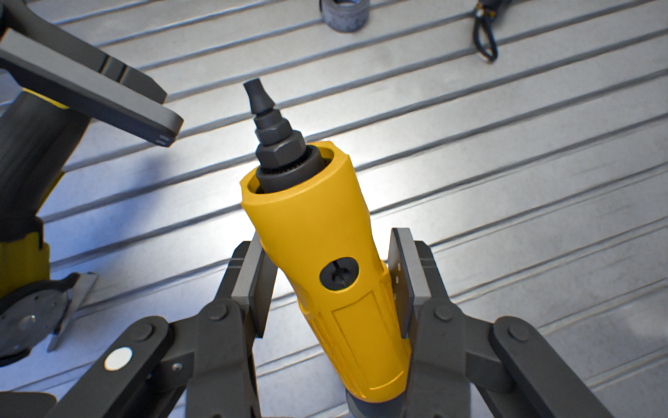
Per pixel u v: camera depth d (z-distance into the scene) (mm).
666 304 303
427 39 397
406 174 343
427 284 97
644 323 298
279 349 293
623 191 337
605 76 379
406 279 99
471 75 381
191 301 305
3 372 288
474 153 350
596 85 376
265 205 85
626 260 315
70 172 345
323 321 113
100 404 68
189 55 394
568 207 332
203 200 335
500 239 322
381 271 116
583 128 359
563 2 413
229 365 74
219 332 82
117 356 76
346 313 108
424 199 348
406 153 358
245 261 106
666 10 409
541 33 414
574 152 351
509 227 326
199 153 352
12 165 213
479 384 88
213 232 325
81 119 243
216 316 85
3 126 213
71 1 417
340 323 111
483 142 354
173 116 85
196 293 308
